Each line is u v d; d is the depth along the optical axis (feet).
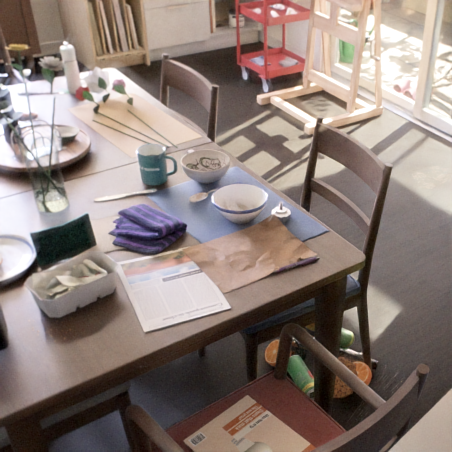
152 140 7.060
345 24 13.027
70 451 6.772
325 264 5.446
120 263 5.261
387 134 13.274
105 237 5.561
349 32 12.923
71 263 4.966
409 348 8.289
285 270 5.349
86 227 5.330
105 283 4.869
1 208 5.846
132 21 14.949
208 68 15.643
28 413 4.114
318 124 6.946
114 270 4.970
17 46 5.245
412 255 9.924
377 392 7.662
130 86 8.216
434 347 8.329
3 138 6.695
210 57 16.247
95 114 7.499
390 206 11.032
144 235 5.485
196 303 4.936
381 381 7.806
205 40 16.421
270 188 6.392
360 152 6.587
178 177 6.463
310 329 8.284
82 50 15.101
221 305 4.934
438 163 12.382
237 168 6.667
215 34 16.368
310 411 5.402
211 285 5.120
